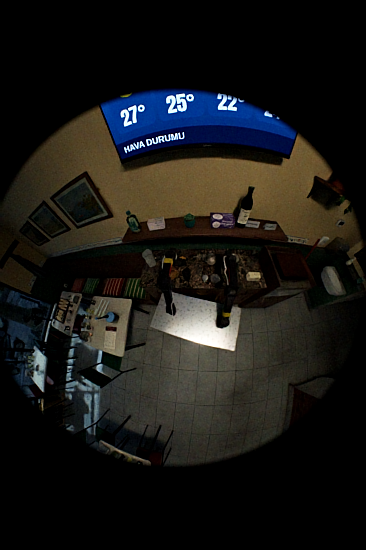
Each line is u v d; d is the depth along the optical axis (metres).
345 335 0.818
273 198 0.546
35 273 1.298
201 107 0.170
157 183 0.601
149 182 0.593
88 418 0.946
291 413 0.564
